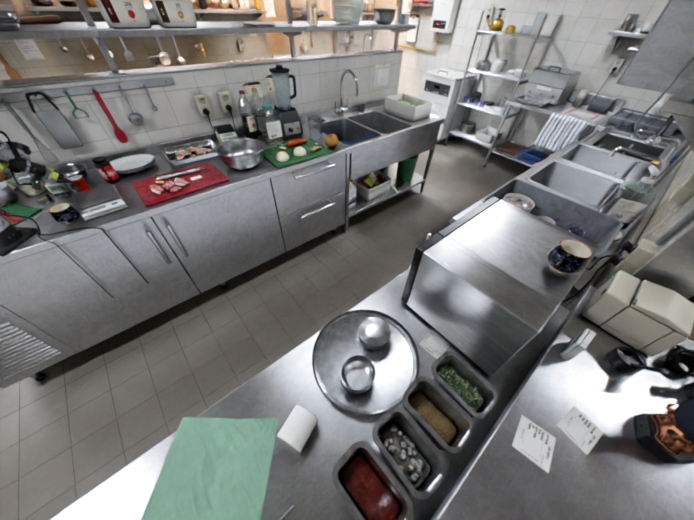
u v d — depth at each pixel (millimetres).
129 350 1696
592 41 2914
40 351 1390
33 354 1377
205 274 1790
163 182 1472
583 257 677
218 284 1913
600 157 2201
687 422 503
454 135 4521
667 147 2291
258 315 1918
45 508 1176
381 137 2164
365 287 2144
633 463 554
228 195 1579
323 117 2427
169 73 1590
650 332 694
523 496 509
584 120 2755
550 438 579
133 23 1319
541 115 3551
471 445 691
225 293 2043
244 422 705
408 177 2968
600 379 677
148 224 1382
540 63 3299
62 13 2646
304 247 2449
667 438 551
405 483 554
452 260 761
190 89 1697
